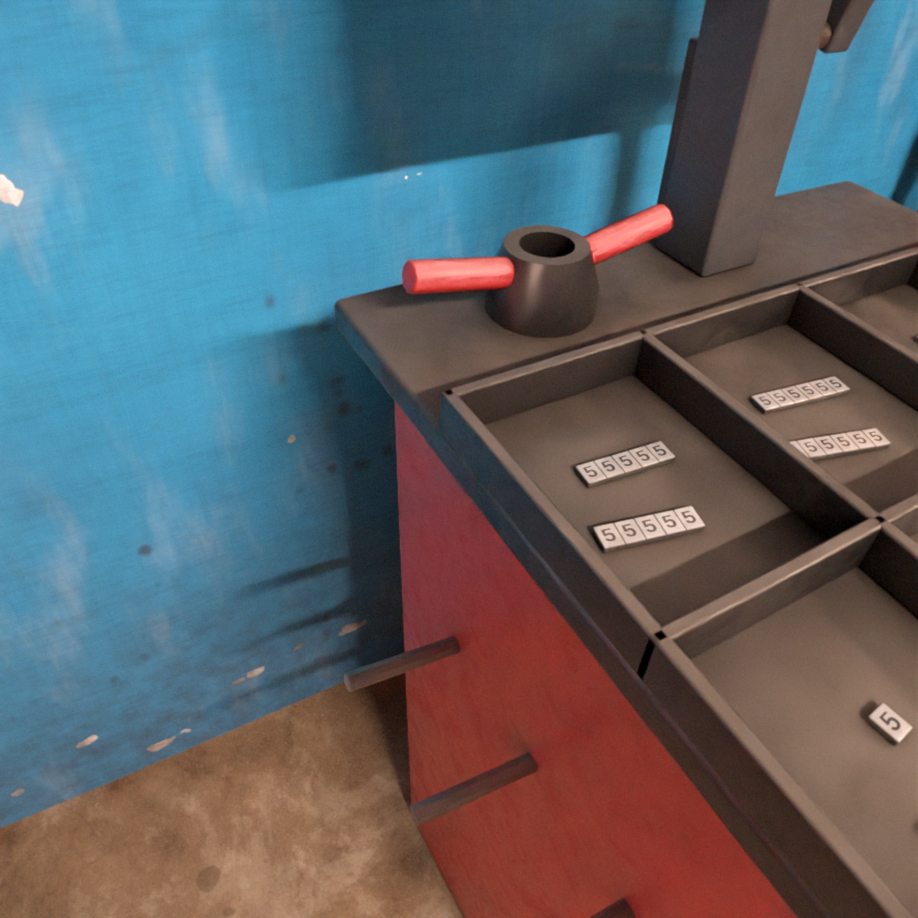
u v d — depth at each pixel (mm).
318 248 773
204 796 1146
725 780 285
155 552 916
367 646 1272
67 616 909
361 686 594
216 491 905
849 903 240
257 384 840
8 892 1028
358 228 782
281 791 1157
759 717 308
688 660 294
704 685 285
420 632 735
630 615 311
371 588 1177
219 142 660
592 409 458
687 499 403
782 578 325
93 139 608
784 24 465
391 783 1172
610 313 541
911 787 286
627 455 422
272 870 1069
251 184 698
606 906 522
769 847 272
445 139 767
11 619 868
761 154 529
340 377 892
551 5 730
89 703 1023
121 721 1080
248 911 1027
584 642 356
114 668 1005
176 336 755
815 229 660
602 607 330
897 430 451
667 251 607
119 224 661
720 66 501
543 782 557
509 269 497
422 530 626
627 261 601
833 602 353
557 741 507
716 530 386
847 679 322
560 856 576
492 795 692
